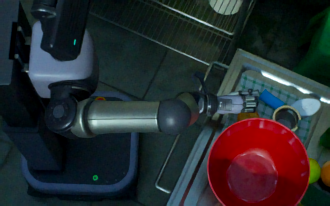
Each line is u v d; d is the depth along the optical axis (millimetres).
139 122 1718
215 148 1994
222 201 1942
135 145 2707
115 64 3060
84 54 1815
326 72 2661
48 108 1803
